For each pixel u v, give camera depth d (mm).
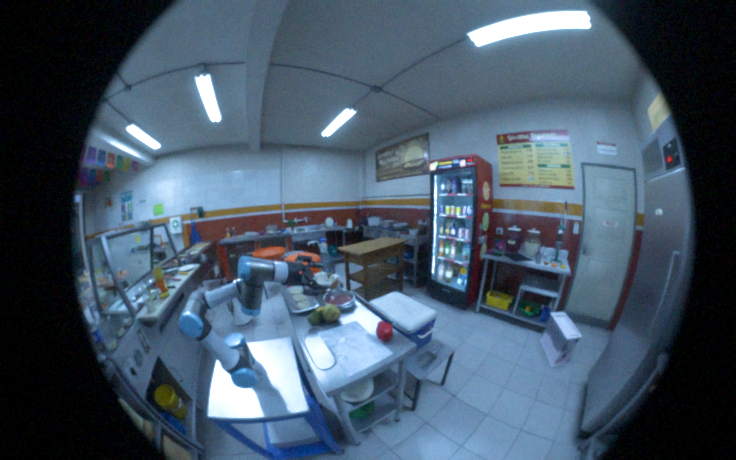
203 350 1016
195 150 2189
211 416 179
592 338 858
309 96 1864
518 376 951
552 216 1619
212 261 2341
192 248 1912
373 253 2312
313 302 978
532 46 594
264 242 3581
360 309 951
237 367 319
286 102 1882
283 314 2092
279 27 601
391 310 1144
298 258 551
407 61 1302
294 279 470
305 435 466
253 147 2829
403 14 665
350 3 531
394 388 1112
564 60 507
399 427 741
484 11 451
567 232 1461
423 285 3096
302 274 518
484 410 748
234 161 2885
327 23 714
